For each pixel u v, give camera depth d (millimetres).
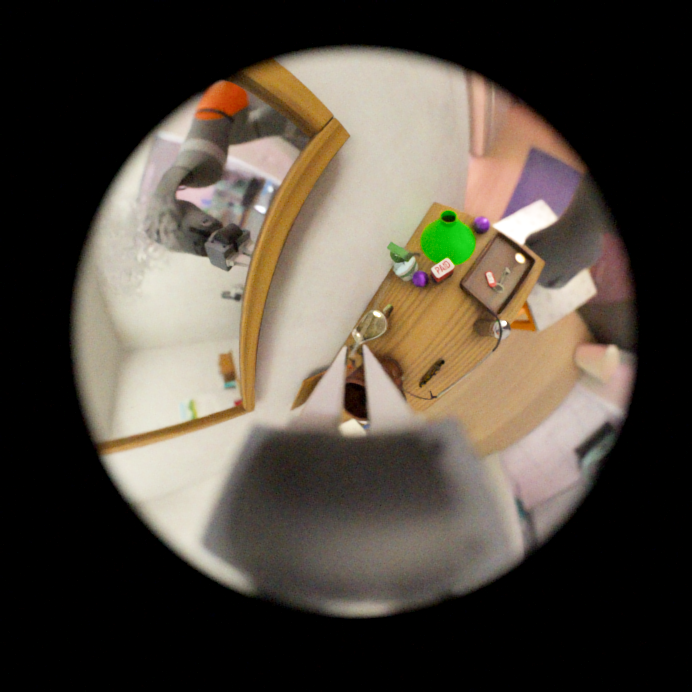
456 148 133
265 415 422
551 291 187
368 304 418
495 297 216
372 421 66
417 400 346
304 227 146
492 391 722
